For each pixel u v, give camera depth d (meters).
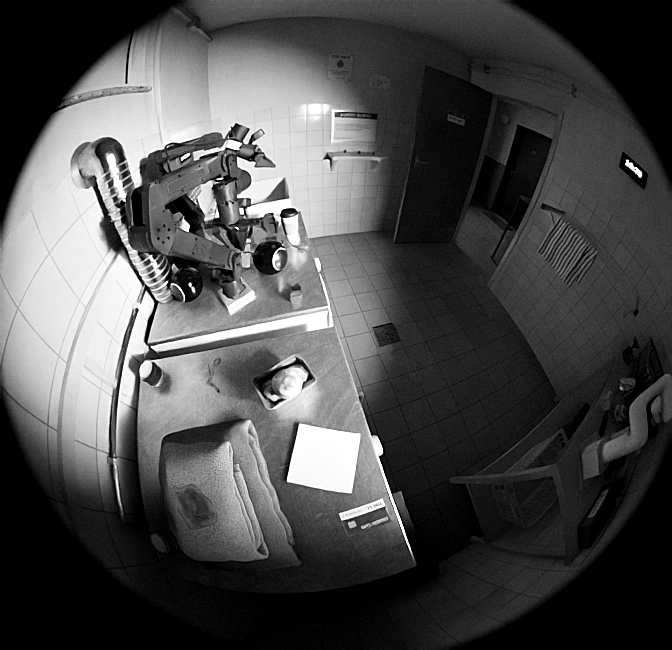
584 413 0.847
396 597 0.397
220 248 0.456
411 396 1.398
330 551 0.237
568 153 0.727
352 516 0.288
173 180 0.256
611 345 0.752
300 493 0.314
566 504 0.227
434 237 2.512
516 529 0.556
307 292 0.623
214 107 1.072
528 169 2.503
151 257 0.458
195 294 0.561
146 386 0.401
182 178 0.276
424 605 0.264
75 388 0.176
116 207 0.295
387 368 1.528
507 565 0.293
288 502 0.299
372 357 1.579
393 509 0.297
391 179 2.141
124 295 0.440
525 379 1.447
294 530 0.262
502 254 2.628
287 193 1.457
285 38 0.719
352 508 0.299
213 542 0.152
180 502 0.181
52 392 0.111
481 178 3.642
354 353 1.595
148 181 0.461
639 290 0.454
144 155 0.451
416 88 1.310
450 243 2.626
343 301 1.900
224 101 1.065
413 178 1.856
